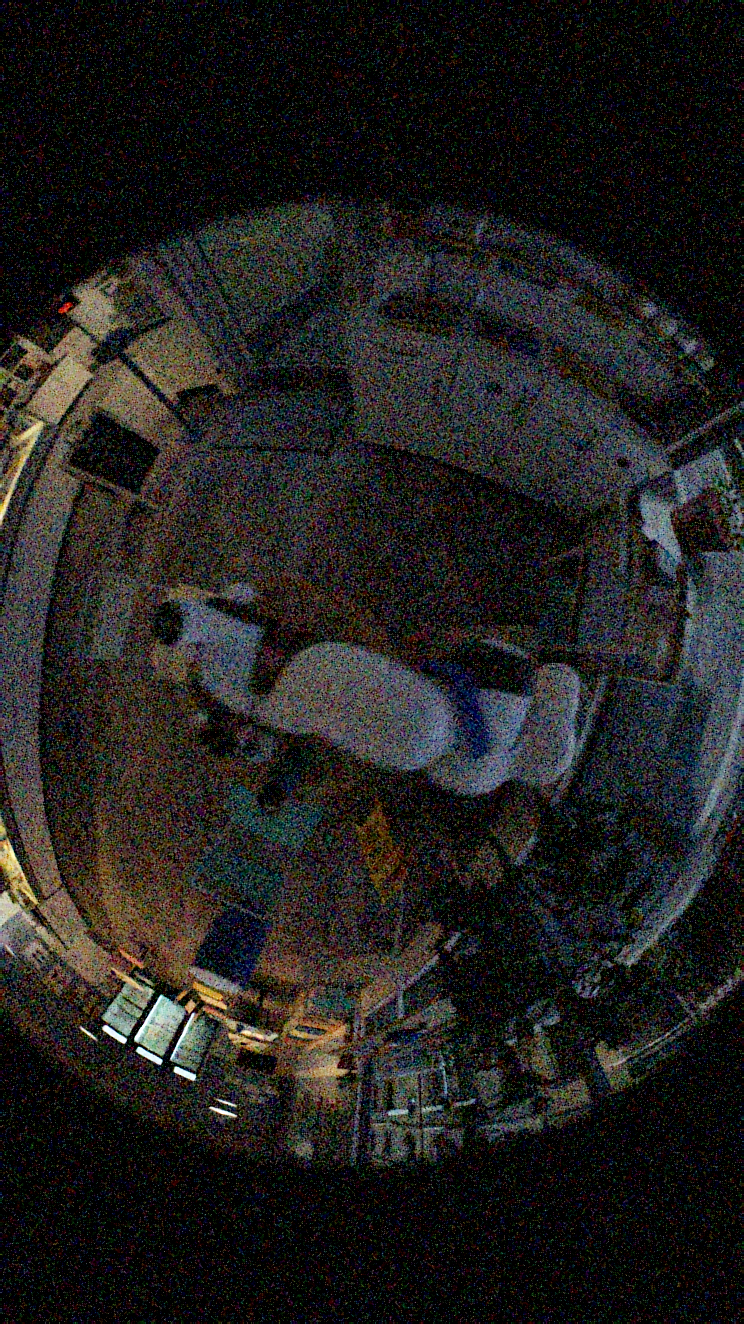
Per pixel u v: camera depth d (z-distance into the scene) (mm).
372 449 1306
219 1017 1781
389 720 233
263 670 737
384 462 1316
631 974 157
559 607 1119
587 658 1104
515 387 537
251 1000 2155
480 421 810
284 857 1649
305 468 1341
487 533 1340
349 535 1386
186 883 1776
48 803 1882
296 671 286
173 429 1307
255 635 420
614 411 396
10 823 1165
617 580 791
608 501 862
